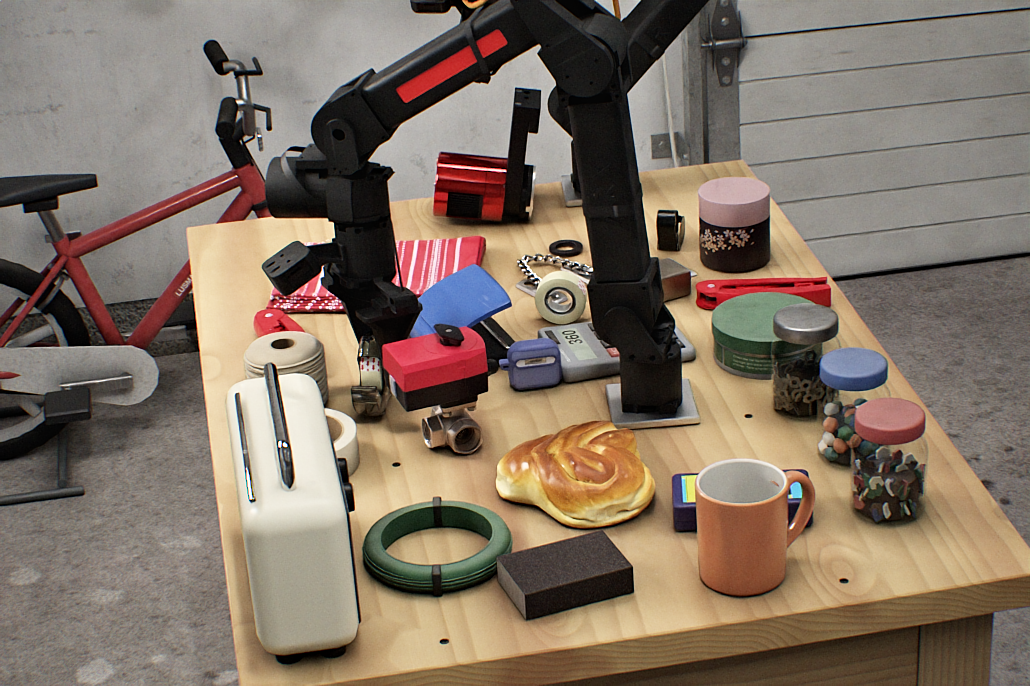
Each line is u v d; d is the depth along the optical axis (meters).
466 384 2.105
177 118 4.090
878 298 4.354
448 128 4.197
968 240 4.439
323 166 2.140
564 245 2.569
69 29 3.977
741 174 2.738
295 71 4.092
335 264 2.196
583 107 2.046
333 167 2.121
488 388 2.264
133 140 4.093
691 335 2.347
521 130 2.567
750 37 4.170
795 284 2.399
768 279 2.407
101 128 4.071
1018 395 3.962
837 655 1.948
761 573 1.880
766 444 2.128
